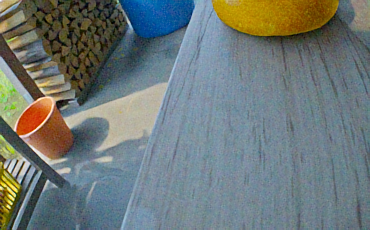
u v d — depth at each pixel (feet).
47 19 4.267
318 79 0.316
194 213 0.252
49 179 3.745
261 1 0.353
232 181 0.263
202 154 0.297
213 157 0.290
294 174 0.245
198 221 0.245
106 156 4.075
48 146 4.093
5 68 4.143
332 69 0.320
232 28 0.458
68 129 4.473
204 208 0.252
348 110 0.270
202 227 0.239
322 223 0.202
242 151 0.283
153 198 0.277
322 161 0.243
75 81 5.243
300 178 0.240
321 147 0.253
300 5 0.335
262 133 0.290
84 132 4.643
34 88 4.723
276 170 0.255
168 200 0.271
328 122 0.270
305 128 0.275
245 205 0.241
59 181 3.839
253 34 0.396
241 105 0.328
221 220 0.238
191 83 0.386
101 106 5.003
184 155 0.304
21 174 3.627
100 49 5.974
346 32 0.362
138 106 4.647
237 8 0.380
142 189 0.289
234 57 0.398
